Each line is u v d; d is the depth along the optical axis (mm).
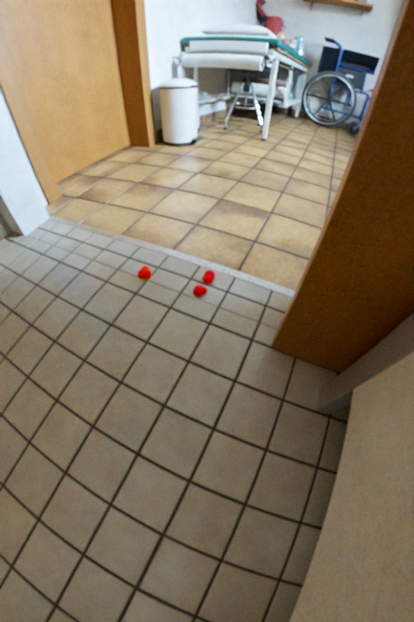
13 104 501
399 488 130
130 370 448
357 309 308
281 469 353
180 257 645
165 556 260
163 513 301
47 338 472
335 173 1160
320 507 312
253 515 306
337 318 339
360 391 270
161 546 269
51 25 511
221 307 552
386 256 231
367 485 167
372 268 251
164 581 235
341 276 280
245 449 373
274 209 835
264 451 373
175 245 678
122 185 920
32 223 710
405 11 77
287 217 810
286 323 401
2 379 401
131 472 336
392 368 218
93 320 510
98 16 628
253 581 241
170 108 1069
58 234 706
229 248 680
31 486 293
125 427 381
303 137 1636
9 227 706
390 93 121
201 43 960
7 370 415
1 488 279
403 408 173
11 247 663
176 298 563
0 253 644
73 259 629
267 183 975
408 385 180
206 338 502
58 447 343
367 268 254
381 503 138
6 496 272
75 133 903
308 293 327
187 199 846
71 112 821
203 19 1016
